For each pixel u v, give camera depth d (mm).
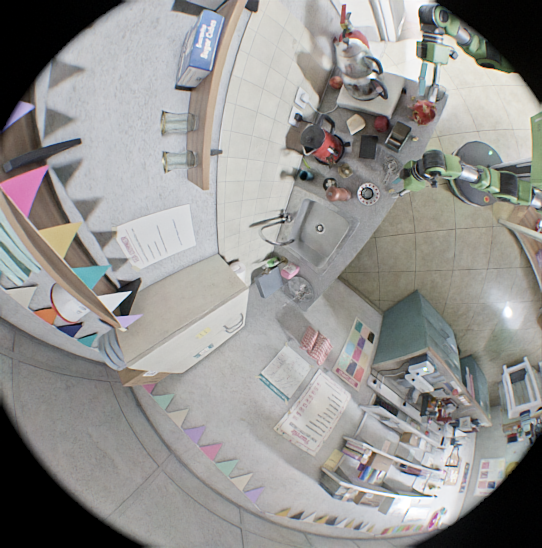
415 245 1008
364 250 1444
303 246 1107
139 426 238
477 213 414
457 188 426
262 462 361
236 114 283
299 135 520
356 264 1590
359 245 690
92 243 192
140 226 315
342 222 849
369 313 1490
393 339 998
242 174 495
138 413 310
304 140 426
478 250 495
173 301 465
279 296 1345
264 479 261
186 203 410
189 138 240
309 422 613
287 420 610
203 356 767
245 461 348
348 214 654
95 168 108
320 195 711
